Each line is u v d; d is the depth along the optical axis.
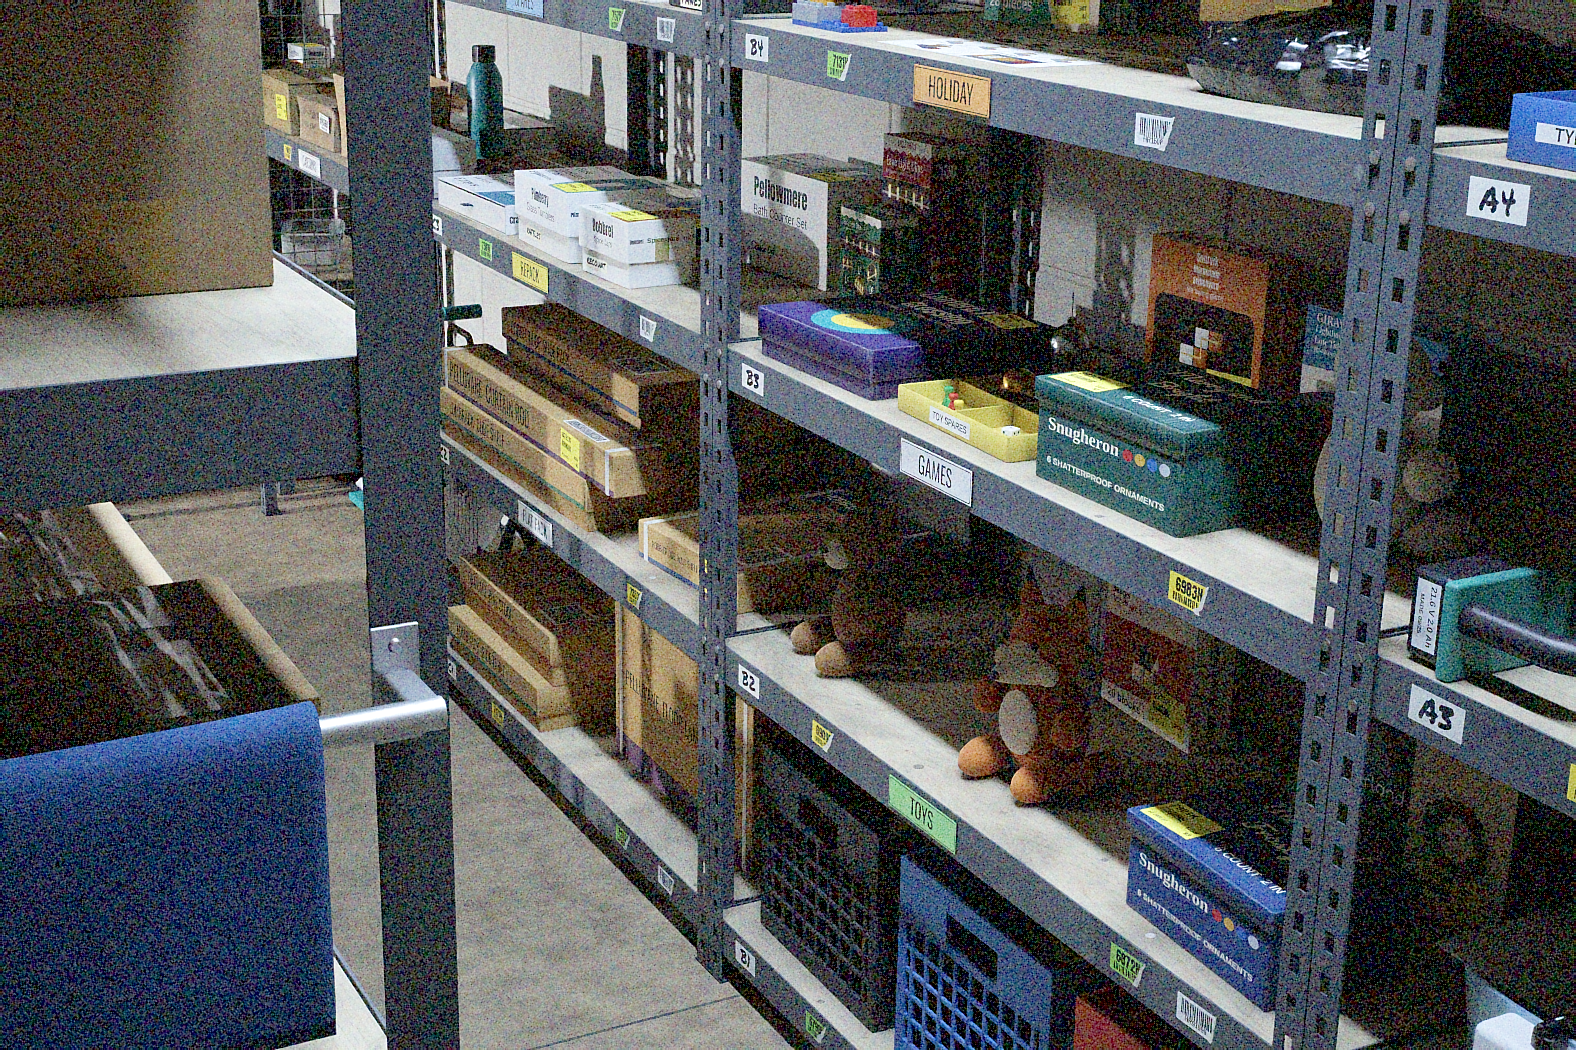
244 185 1.127
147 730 1.144
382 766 1.060
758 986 3.019
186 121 1.105
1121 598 2.753
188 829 0.956
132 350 1.007
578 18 3.135
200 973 0.978
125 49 1.082
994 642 3.006
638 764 3.582
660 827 3.382
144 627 1.279
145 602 1.319
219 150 1.116
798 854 2.966
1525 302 2.251
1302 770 1.921
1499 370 2.295
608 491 3.325
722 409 2.873
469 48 4.904
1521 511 2.220
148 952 0.964
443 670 1.061
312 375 0.991
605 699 3.761
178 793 0.949
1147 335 2.622
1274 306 2.448
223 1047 0.994
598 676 3.738
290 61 5.518
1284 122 1.872
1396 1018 2.074
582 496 3.422
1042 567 3.113
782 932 3.029
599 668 3.734
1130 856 2.263
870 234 3.052
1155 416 2.129
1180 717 2.658
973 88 2.244
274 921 0.988
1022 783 2.486
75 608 1.307
